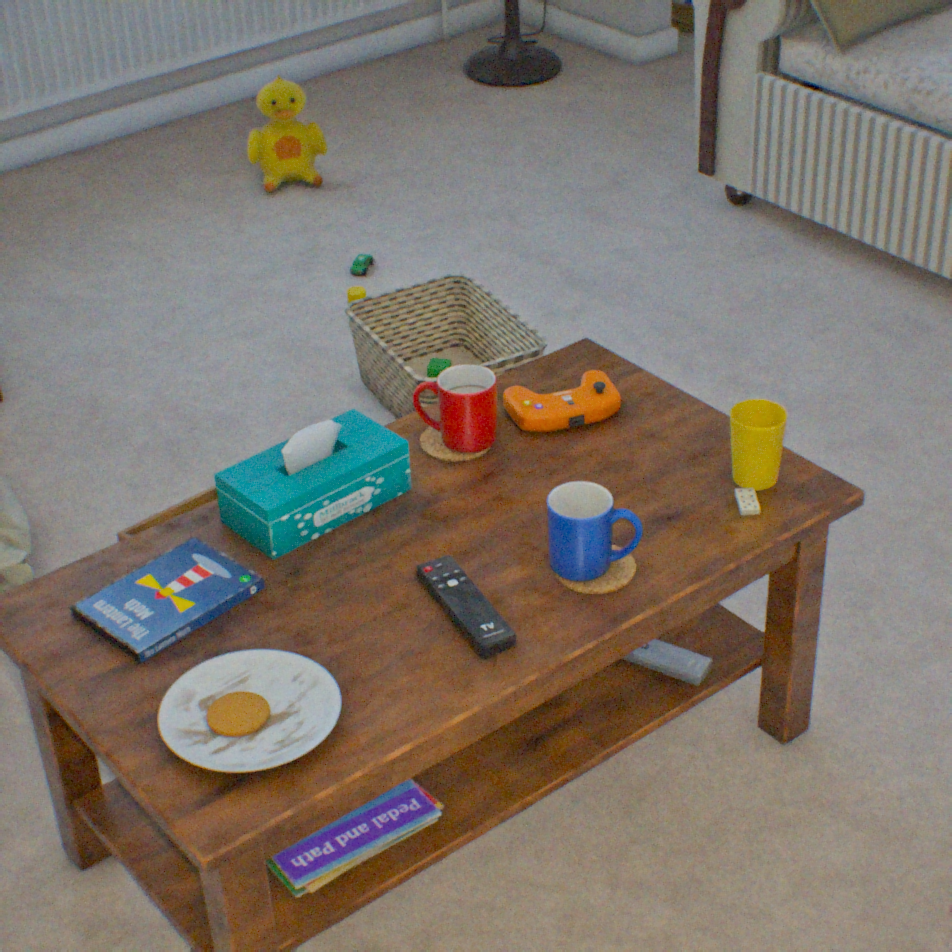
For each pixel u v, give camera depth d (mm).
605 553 2058
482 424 2289
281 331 3495
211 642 2007
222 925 1854
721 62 3694
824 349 3359
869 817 2312
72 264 3783
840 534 2850
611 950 2138
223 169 4185
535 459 2306
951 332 3398
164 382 3341
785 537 2146
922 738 2436
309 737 1849
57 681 1958
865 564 2779
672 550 2126
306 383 3319
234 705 1893
